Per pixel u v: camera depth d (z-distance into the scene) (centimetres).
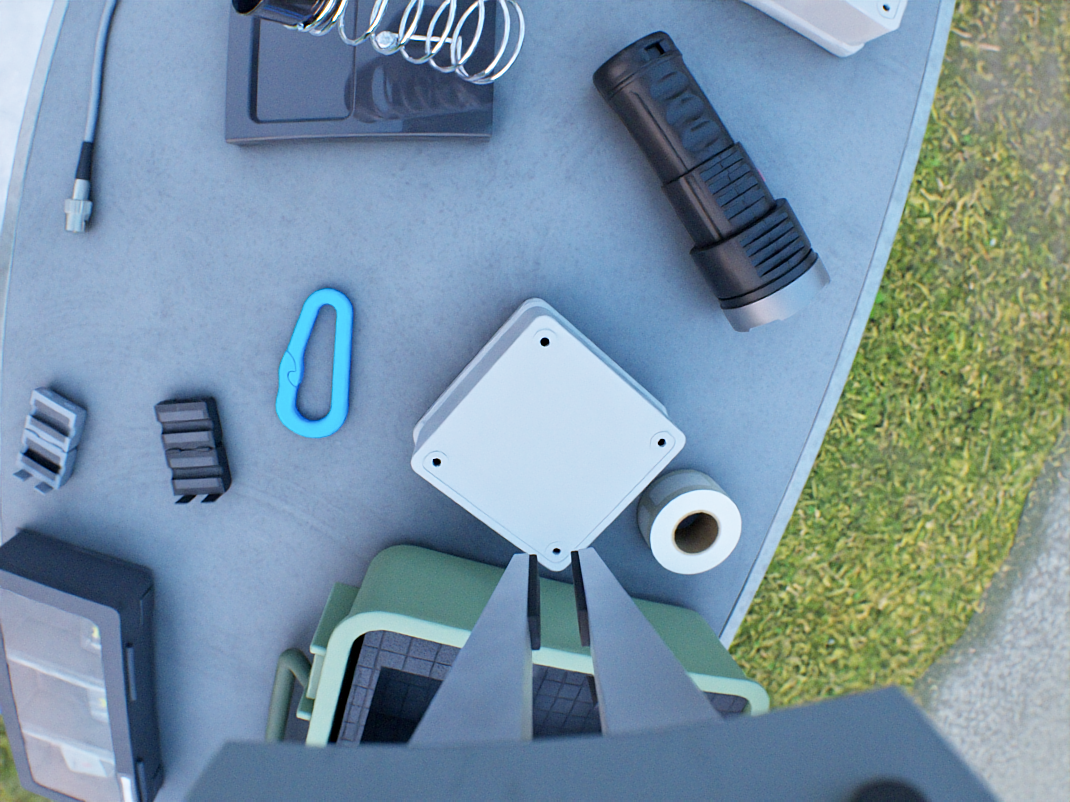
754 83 29.9
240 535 33.0
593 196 30.6
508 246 30.8
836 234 32.4
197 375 30.6
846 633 114.2
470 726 8.4
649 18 28.6
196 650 34.6
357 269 30.2
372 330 31.1
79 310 28.9
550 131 29.6
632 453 28.8
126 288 29.0
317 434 31.3
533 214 30.5
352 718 27.0
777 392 34.3
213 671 35.1
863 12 24.7
